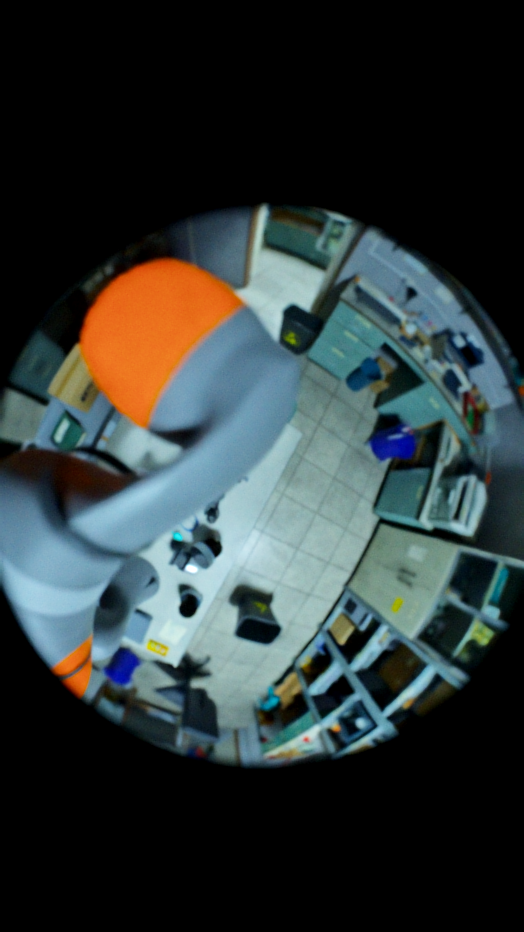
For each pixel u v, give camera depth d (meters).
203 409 0.083
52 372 0.811
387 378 1.588
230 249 0.939
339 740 0.595
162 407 0.082
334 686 1.071
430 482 1.116
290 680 1.417
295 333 1.251
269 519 1.514
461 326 0.673
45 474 0.052
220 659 1.455
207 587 0.706
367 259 0.667
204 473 0.084
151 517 0.081
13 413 0.597
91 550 0.065
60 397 0.422
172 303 0.056
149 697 1.282
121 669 0.970
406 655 0.853
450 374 0.913
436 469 1.110
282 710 1.377
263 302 1.459
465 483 0.904
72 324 0.927
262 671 1.539
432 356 0.911
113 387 0.073
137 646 0.640
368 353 1.090
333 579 1.642
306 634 1.613
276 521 1.525
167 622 0.672
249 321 0.077
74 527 0.058
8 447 0.821
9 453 0.777
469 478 0.847
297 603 1.581
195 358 0.071
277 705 1.365
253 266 1.303
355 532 1.671
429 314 0.800
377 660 1.034
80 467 0.079
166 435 0.103
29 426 0.820
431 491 1.100
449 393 0.955
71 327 0.928
